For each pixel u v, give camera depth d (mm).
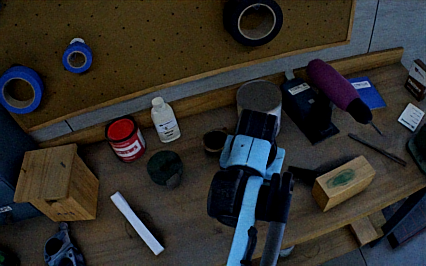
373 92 826
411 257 1263
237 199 317
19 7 474
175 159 764
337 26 726
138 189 741
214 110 864
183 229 666
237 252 301
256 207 318
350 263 1320
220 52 712
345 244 1198
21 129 708
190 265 614
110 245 659
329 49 818
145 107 818
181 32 642
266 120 380
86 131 800
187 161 773
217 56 719
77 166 659
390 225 1126
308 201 668
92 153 827
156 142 821
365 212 629
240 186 322
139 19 589
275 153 449
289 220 647
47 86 643
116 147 741
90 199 697
